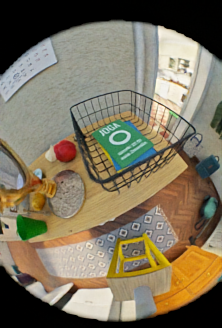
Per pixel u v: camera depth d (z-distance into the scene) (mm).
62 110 252
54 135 323
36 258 535
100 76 197
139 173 247
